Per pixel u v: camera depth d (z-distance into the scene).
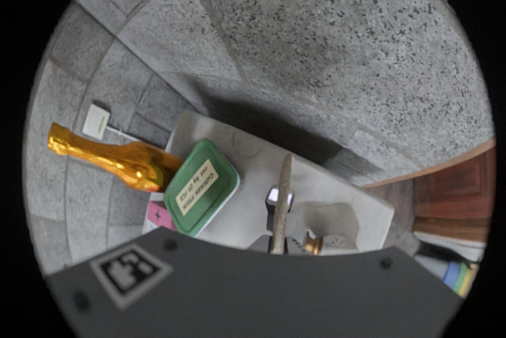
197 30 0.171
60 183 0.140
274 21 0.122
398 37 0.058
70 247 0.156
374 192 0.920
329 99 0.201
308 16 0.099
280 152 0.292
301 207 0.263
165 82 0.473
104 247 0.345
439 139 0.090
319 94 0.205
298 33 0.125
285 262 0.052
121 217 0.439
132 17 0.136
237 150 0.315
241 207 0.292
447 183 0.379
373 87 0.128
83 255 0.220
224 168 0.235
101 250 0.327
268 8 0.108
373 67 0.106
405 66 0.074
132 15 0.130
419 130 0.116
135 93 0.371
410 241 0.724
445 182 0.402
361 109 0.175
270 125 0.443
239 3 0.111
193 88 0.435
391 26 0.055
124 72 0.295
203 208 0.236
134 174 0.195
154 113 0.483
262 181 0.290
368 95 0.144
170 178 0.276
